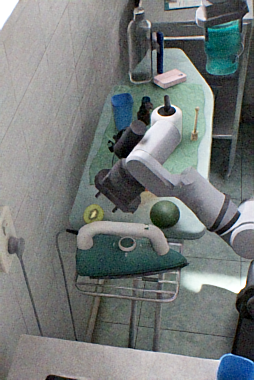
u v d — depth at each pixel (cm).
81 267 128.0
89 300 210.0
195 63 279.3
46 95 132.9
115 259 125.8
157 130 105.3
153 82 181.3
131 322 194.9
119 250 125.9
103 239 129.2
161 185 103.3
